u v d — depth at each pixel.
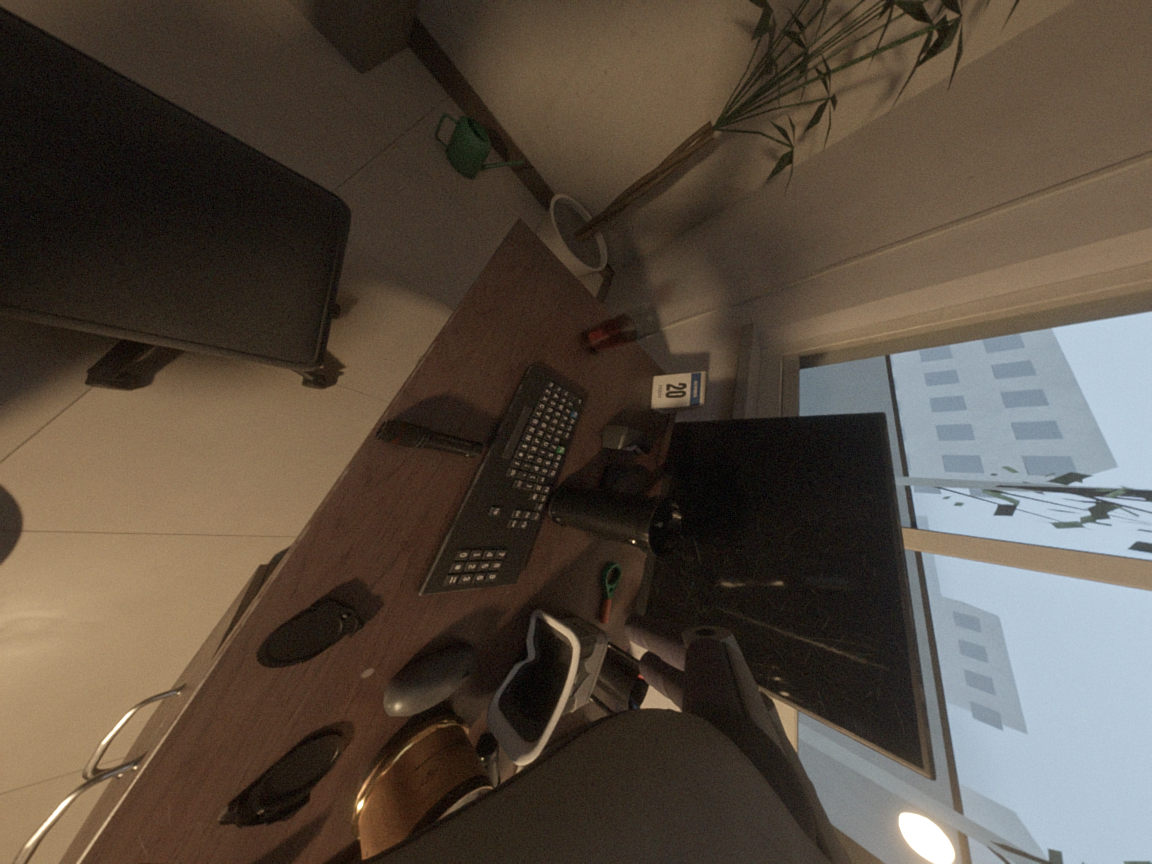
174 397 0.602
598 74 0.956
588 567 0.519
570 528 0.486
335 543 0.254
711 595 0.398
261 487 0.691
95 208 0.317
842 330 0.751
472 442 0.330
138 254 0.338
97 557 0.534
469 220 1.124
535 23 0.877
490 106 1.092
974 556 0.449
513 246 0.412
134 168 0.333
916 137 0.793
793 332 0.793
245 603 0.500
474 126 1.012
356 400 0.836
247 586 0.578
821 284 0.759
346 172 0.834
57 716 0.502
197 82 0.637
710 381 0.843
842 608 0.317
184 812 0.192
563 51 0.921
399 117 0.945
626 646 0.606
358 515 0.267
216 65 0.658
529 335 0.430
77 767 0.514
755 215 1.103
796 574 0.355
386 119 0.916
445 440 0.302
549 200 1.390
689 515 0.472
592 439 0.539
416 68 0.990
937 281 0.584
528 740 0.312
